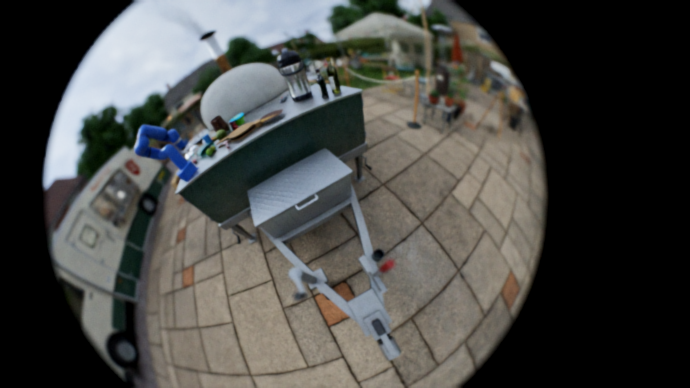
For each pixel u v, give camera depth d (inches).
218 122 39.78
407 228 42.58
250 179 40.69
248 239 63.35
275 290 46.11
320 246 51.30
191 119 191.05
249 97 48.56
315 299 40.35
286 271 49.55
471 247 26.10
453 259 28.34
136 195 111.03
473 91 75.06
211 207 41.44
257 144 34.60
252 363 28.96
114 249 60.73
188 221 91.01
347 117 37.99
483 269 19.05
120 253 65.71
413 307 26.98
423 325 21.77
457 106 55.70
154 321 45.28
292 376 23.91
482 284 16.64
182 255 72.38
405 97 99.04
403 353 18.87
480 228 26.72
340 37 166.12
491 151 35.54
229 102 47.63
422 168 53.15
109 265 48.78
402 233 42.43
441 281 26.92
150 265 79.01
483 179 33.74
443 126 55.03
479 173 36.23
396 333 24.29
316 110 33.73
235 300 47.25
